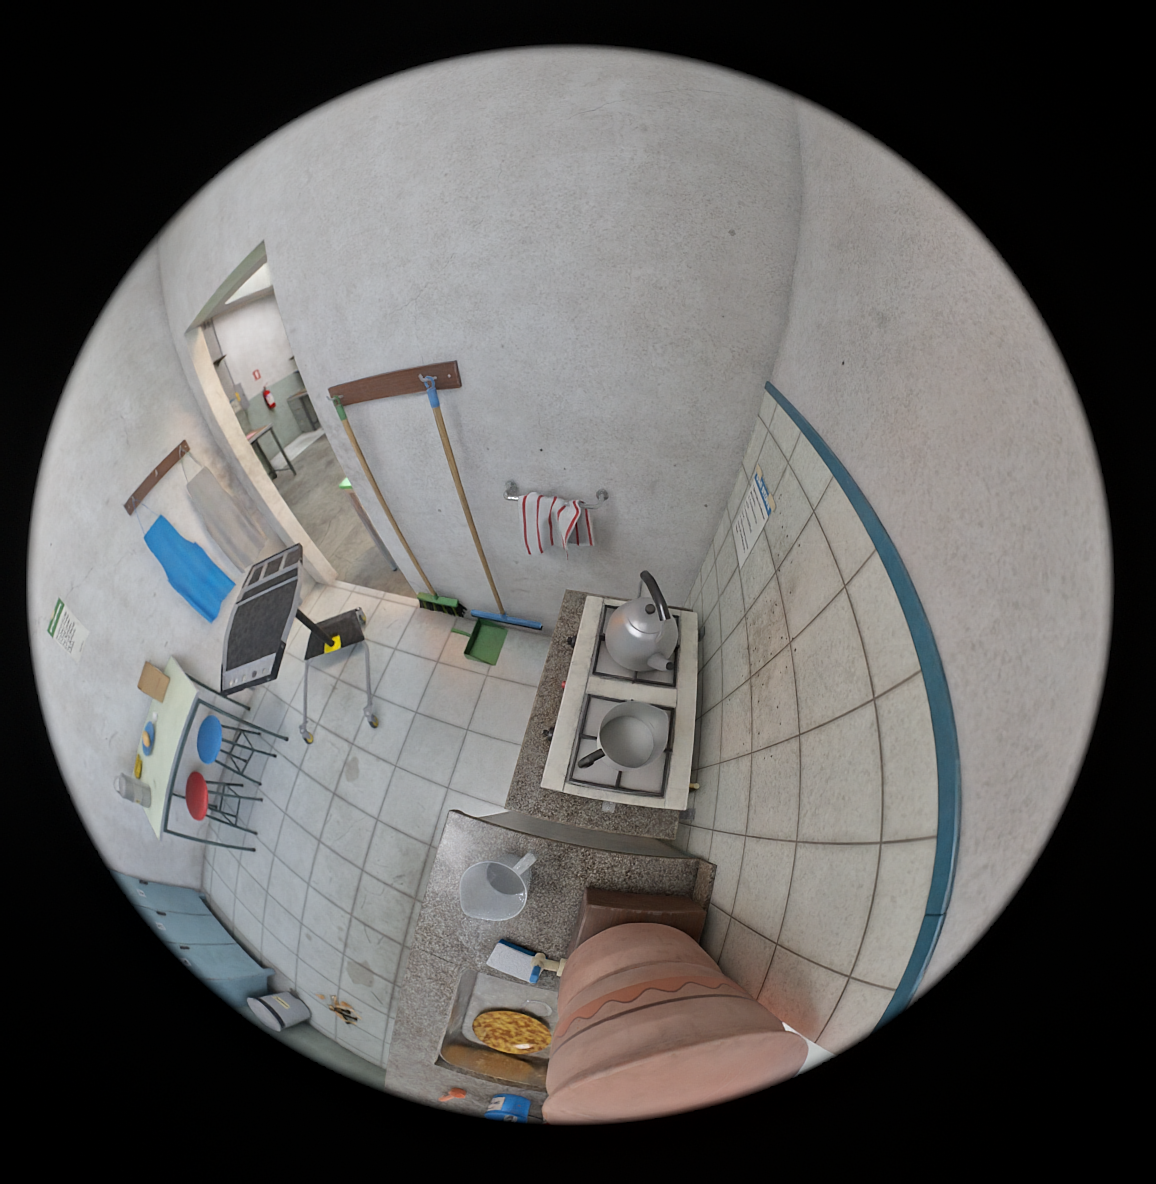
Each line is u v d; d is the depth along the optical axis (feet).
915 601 0.597
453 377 2.312
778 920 0.617
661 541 3.451
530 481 3.188
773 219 0.825
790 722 1.207
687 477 2.735
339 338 2.023
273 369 11.056
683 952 0.650
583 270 1.514
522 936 1.219
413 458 3.200
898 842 0.360
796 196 0.584
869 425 0.831
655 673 2.456
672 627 2.226
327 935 2.048
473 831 1.701
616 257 1.395
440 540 4.315
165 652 2.636
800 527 1.424
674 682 2.348
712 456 2.495
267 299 7.874
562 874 1.525
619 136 0.556
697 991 0.352
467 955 1.080
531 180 0.937
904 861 0.297
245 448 3.698
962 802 0.226
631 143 0.598
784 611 1.510
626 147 0.636
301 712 4.763
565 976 0.678
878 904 0.276
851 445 0.977
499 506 3.564
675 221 1.079
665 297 1.566
